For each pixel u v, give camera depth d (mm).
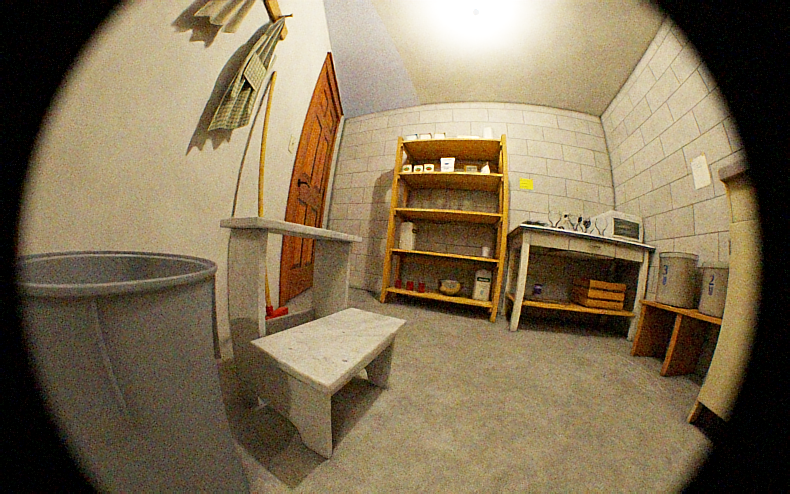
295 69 853
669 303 457
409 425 452
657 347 551
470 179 1621
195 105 355
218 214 624
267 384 370
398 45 1197
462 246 1935
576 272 1485
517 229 1299
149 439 60
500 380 671
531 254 1673
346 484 256
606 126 1157
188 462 88
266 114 684
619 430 251
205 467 106
